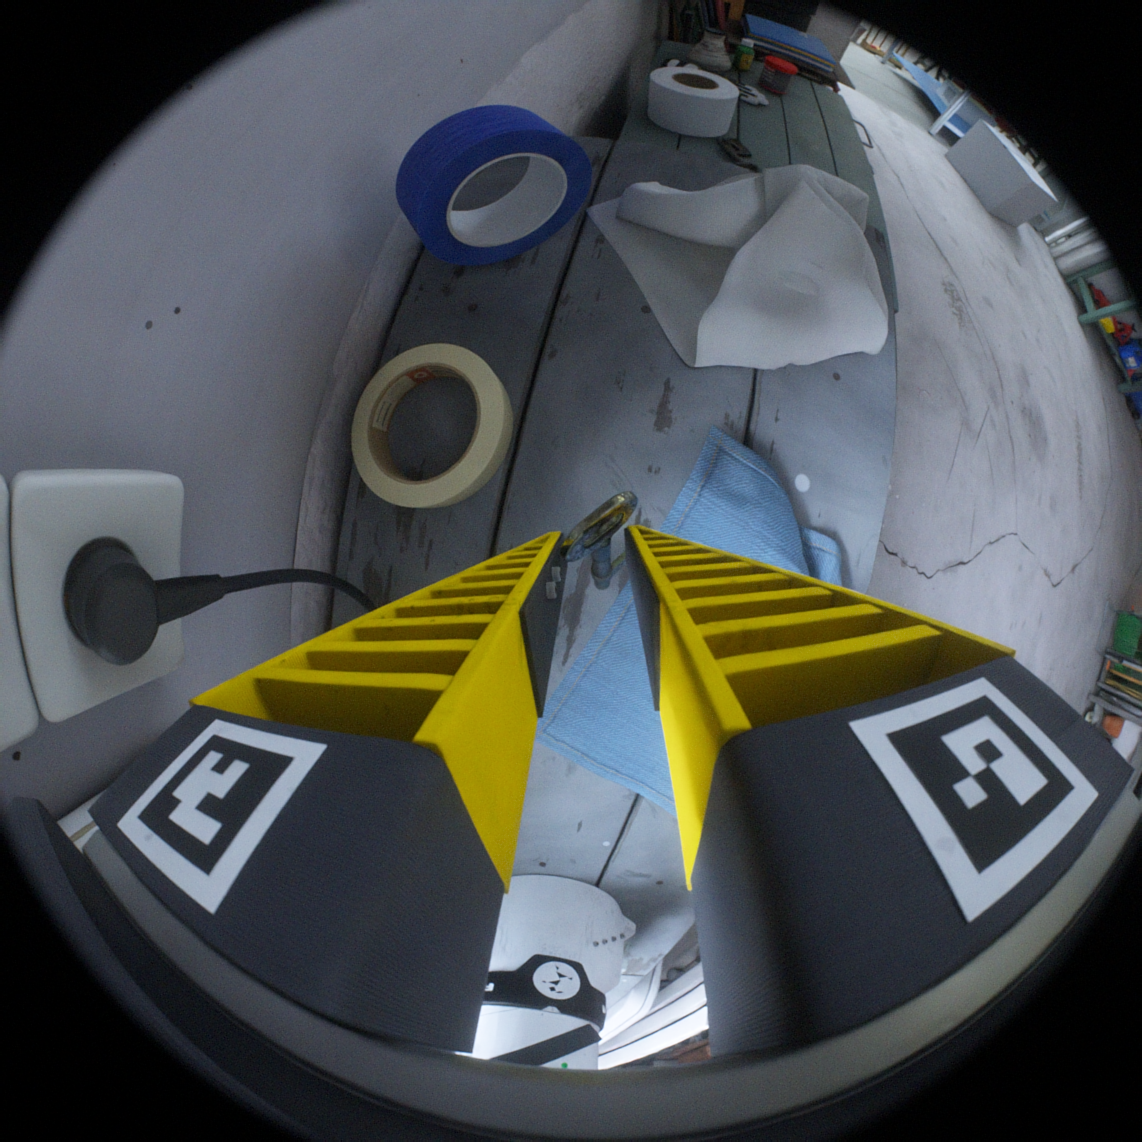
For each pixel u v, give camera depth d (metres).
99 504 0.057
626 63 0.339
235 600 0.171
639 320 0.223
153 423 0.088
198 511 0.131
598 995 0.183
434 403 0.241
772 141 0.325
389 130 0.112
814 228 0.141
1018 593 0.888
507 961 0.204
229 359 0.119
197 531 0.133
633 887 0.289
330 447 0.233
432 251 0.177
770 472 0.222
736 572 0.067
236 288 0.100
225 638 0.165
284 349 0.153
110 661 0.056
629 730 0.262
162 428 0.094
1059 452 0.744
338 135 0.085
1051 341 0.620
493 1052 0.113
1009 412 0.783
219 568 0.154
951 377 0.813
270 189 0.078
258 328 0.128
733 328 0.185
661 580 0.063
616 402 0.233
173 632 0.102
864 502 0.228
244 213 0.075
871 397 0.215
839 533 0.233
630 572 0.107
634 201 0.183
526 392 0.239
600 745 0.265
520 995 0.166
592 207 0.208
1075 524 0.775
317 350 0.180
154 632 0.074
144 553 0.083
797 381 0.220
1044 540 0.833
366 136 0.102
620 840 0.284
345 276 0.170
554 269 0.221
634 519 0.243
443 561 0.256
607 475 0.241
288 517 0.206
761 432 0.228
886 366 0.209
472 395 0.239
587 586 0.252
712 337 0.193
